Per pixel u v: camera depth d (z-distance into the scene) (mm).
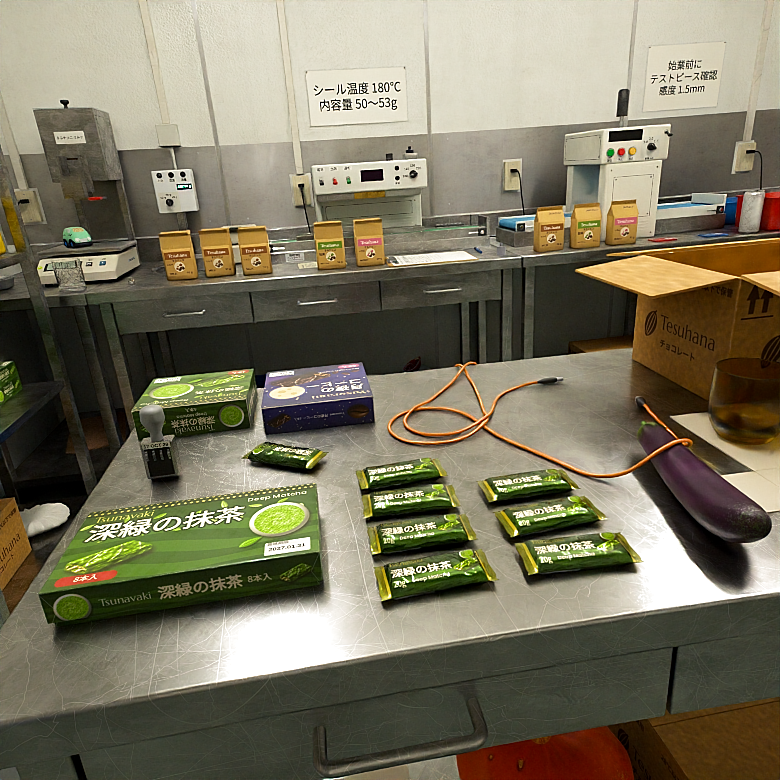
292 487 577
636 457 665
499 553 518
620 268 861
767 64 2654
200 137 2408
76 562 486
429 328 2838
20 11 2187
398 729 489
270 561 474
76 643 450
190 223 2513
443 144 2557
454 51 2441
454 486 629
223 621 461
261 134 2438
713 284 716
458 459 685
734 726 865
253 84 2372
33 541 1775
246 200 2515
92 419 2592
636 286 759
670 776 842
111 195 2433
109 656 436
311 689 419
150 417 649
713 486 520
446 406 836
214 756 468
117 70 2290
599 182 2231
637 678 511
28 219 2397
